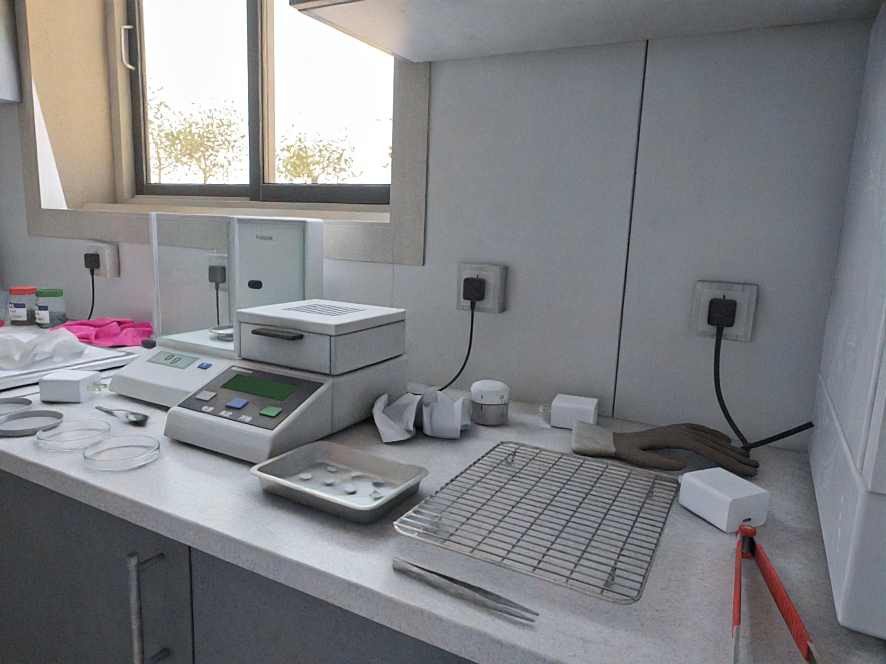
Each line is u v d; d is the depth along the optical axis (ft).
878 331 1.513
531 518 2.164
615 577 1.818
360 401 3.021
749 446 2.809
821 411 2.447
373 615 1.718
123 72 6.072
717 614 1.660
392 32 3.074
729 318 2.852
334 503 2.097
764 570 1.797
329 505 2.114
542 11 2.689
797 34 2.744
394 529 1.962
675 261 3.122
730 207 2.968
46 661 2.929
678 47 2.979
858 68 2.657
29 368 3.629
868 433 1.532
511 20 2.823
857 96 2.672
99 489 2.280
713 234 3.020
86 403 3.247
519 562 1.776
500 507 2.112
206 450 2.668
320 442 2.593
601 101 3.186
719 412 3.122
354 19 2.897
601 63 3.159
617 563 1.894
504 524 2.113
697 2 2.513
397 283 3.942
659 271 3.166
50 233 5.646
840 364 2.093
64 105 5.738
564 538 1.921
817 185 2.787
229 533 1.982
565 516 2.189
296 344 2.910
